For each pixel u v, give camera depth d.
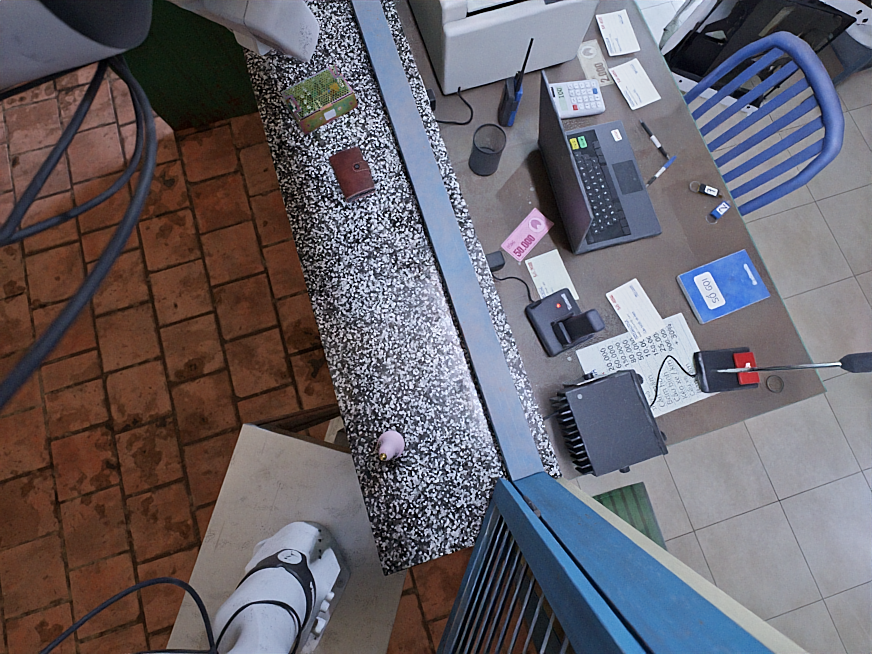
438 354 0.684
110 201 1.756
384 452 0.562
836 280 1.691
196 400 1.600
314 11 0.811
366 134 0.761
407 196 0.737
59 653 1.437
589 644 0.248
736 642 0.219
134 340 1.644
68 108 1.840
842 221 1.740
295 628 0.485
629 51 1.014
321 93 0.765
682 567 0.337
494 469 0.650
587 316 0.702
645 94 0.992
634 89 0.994
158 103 1.633
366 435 0.660
